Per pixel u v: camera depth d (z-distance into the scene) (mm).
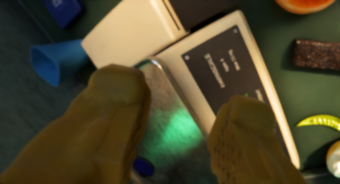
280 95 322
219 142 69
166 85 253
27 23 367
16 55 340
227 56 252
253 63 262
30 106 343
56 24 355
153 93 267
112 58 278
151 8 219
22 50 350
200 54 245
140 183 428
